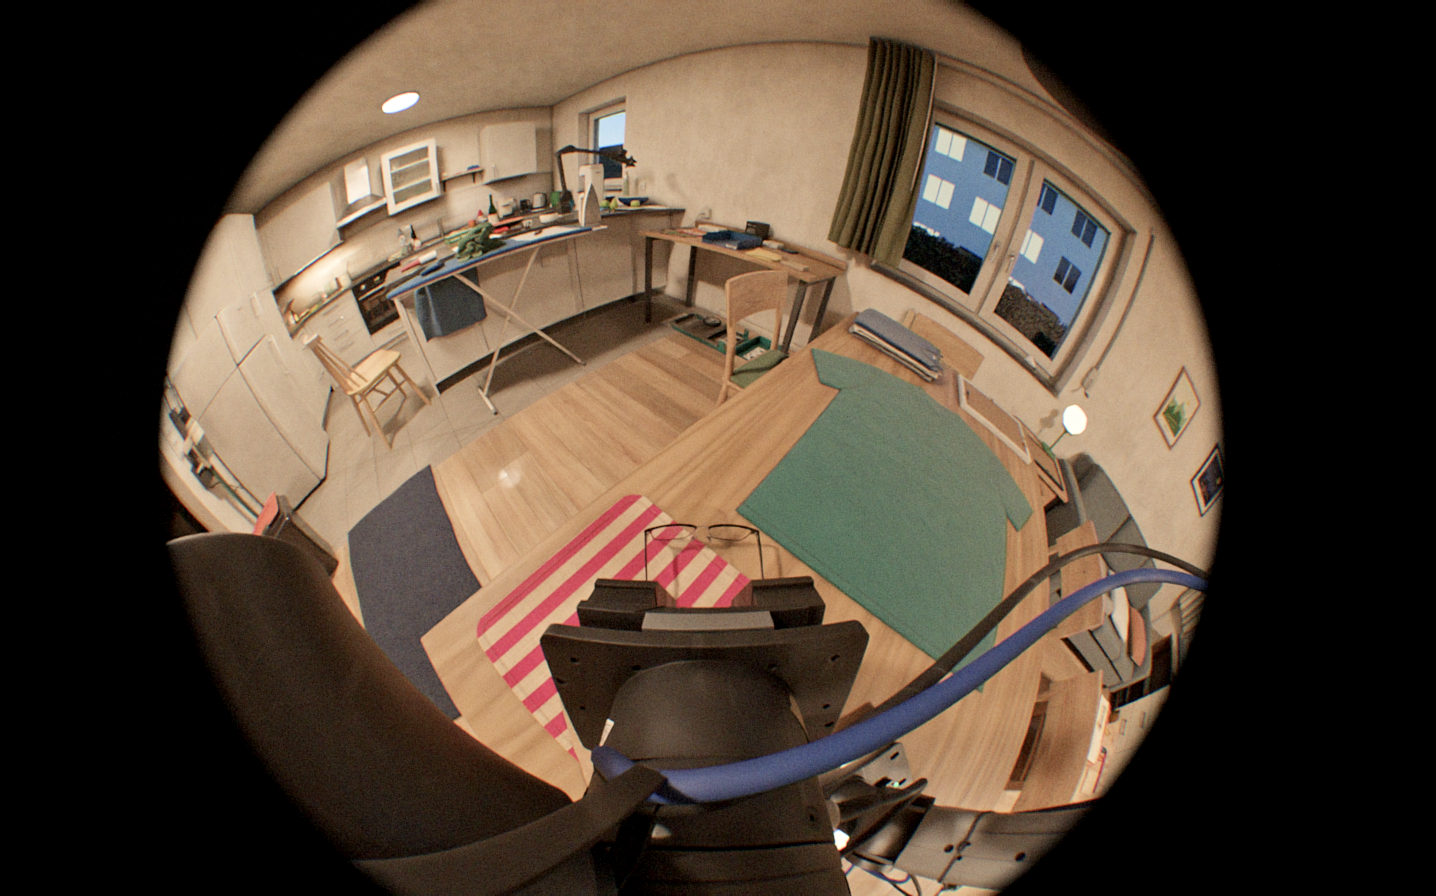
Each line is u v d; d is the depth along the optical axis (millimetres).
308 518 851
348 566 804
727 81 987
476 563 999
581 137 2008
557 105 1716
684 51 823
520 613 298
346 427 1355
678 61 949
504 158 1810
